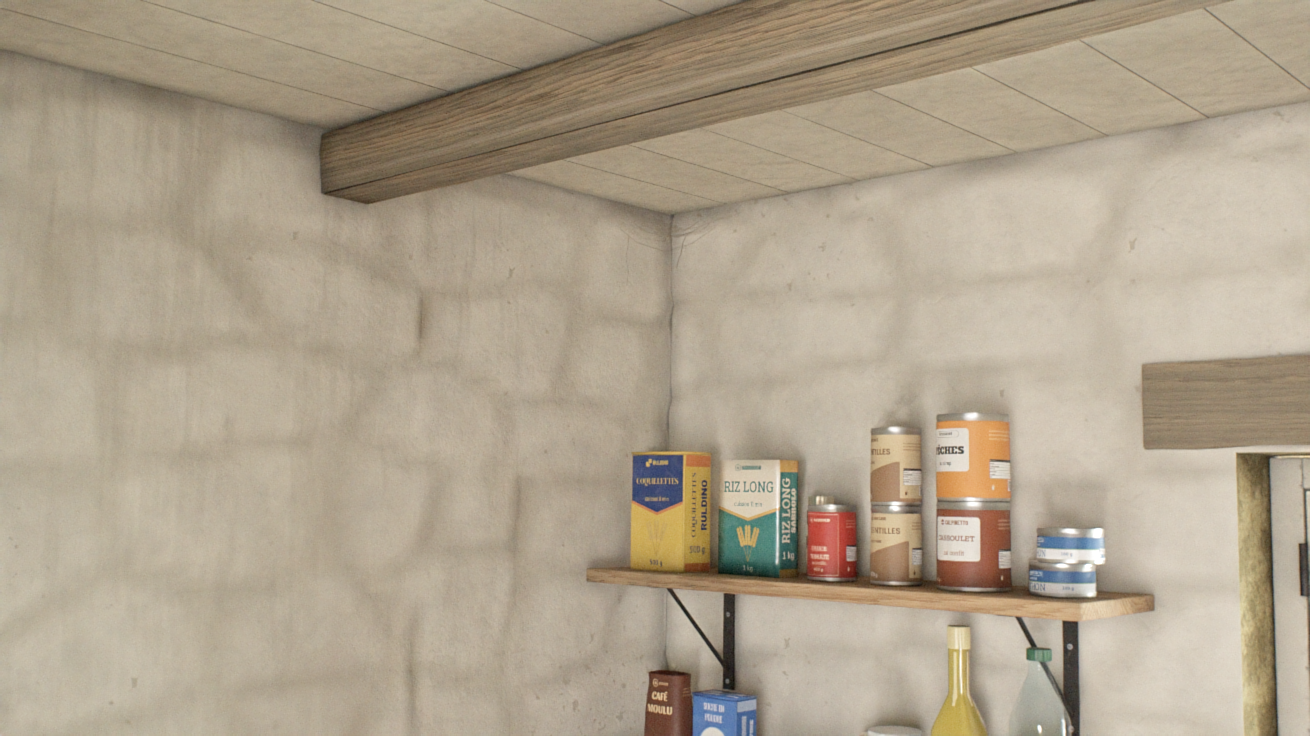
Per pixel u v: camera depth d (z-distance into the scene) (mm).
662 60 1433
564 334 2215
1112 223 1856
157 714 1659
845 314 2144
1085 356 1860
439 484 2008
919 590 1770
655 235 2396
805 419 2181
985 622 1926
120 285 1642
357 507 1889
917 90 1658
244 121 1787
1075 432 1853
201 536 1710
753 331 2273
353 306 1900
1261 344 1698
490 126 1625
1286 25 1414
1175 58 1524
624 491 2308
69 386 1591
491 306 2098
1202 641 1714
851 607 2091
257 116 1800
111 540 1627
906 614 2028
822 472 2155
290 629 1798
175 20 1447
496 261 2107
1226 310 1731
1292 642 1749
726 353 2313
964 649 1770
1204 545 1724
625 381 2309
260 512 1774
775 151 1963
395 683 1927
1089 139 1873
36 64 1585
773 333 2242
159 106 1702
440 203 2035
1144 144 1834
